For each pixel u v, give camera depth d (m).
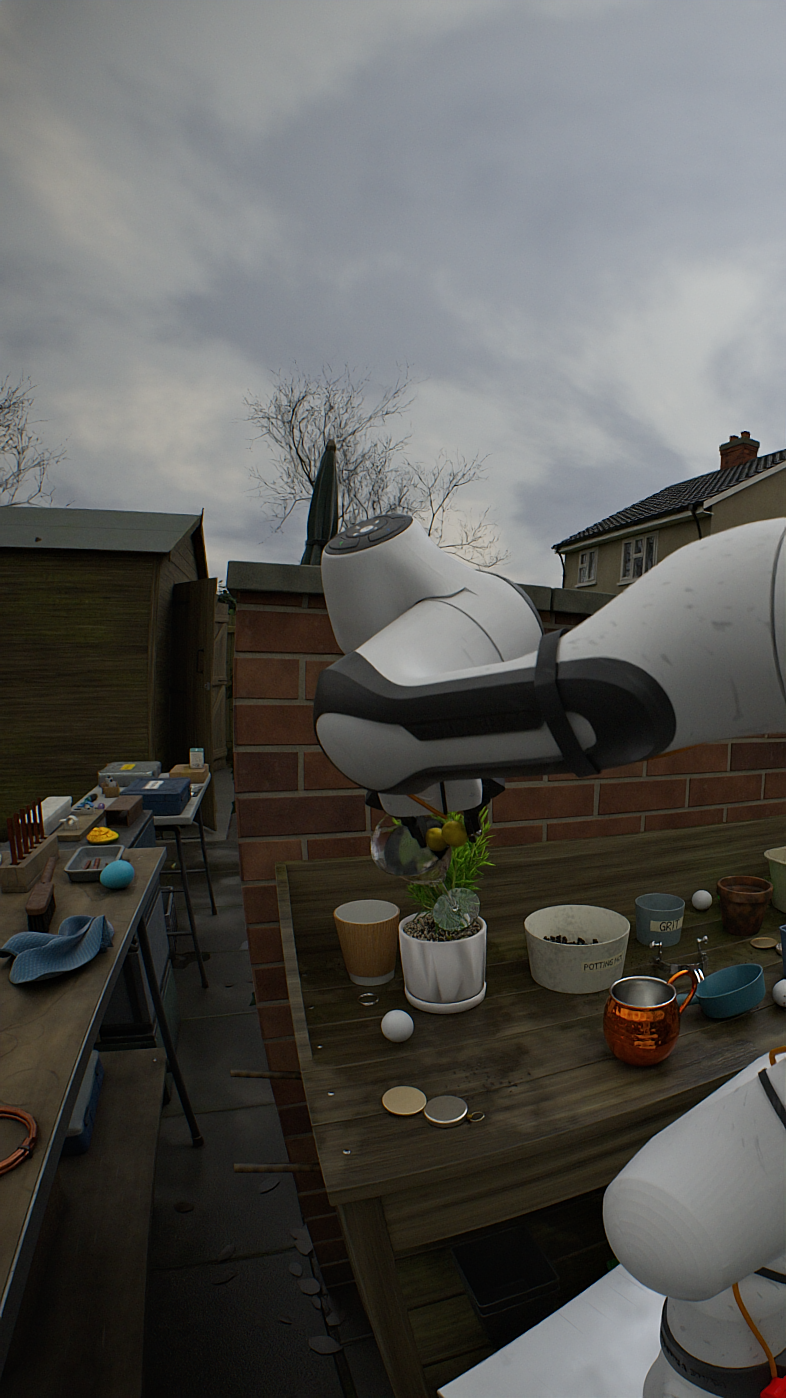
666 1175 0.320
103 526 3.813
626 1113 0.667
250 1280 0.944
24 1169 0.359
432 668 0.382
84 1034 0.585
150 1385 0.630
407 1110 0.609
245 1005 2.059
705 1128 0.344
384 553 0.411
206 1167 1.231
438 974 0.824
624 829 1.340
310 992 0.830
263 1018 0.932
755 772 1.544
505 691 0.309
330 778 0.989
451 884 0.873
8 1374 0.411
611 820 1.320
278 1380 0.736
